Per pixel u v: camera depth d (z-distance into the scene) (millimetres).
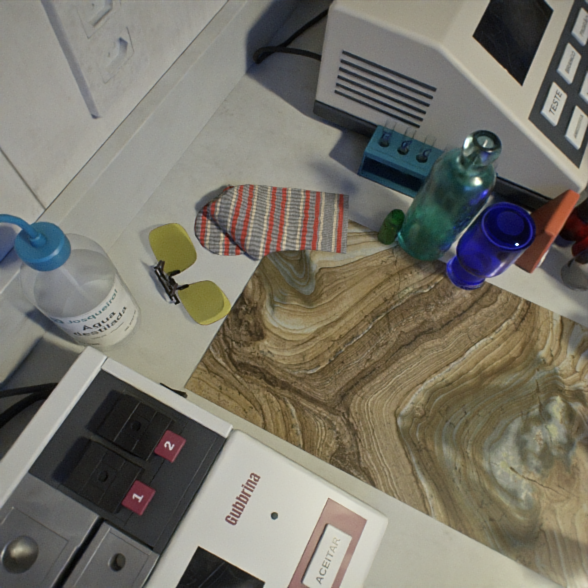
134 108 489
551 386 503
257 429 467
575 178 518
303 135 615
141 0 424
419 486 455
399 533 439
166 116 514
